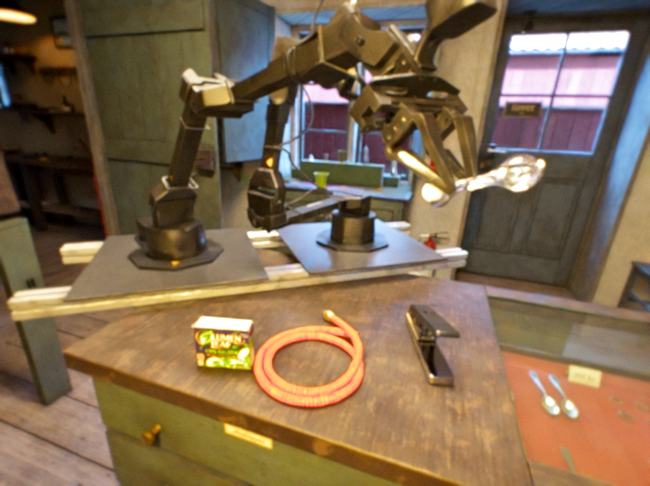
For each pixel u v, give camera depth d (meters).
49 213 3.913
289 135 3.246
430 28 0.303
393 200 2.495
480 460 0.399
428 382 0.516
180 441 0.545
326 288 0.801
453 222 2.739
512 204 2.891
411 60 0.333
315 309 0.709
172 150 2.166
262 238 1.030
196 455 0.542
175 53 1.963
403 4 2.375
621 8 2.265
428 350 0.568
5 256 1.315
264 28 2.565
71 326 2.158
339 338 0.616
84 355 0.548
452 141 2.556
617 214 2.351
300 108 3.234
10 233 1.320
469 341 0.622
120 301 0.682
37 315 0.640
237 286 0.758
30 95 3.815
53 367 1.558
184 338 0.600
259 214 0.742
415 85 0.337
